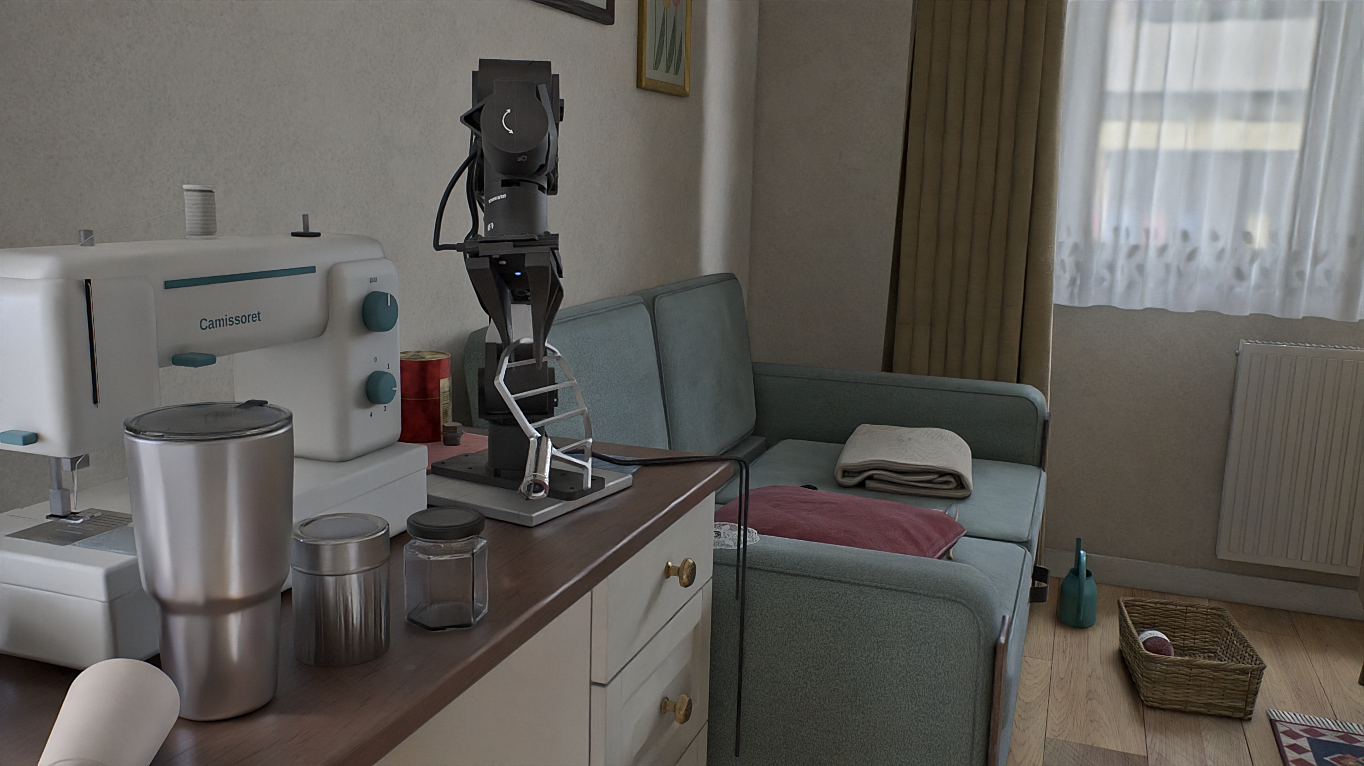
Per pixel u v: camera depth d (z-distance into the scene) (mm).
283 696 764
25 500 1122
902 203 2996
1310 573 3017
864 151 3244
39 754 686
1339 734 2345
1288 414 2894
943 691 1413
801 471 2530
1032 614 2954
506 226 990
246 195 1371
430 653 835
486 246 964
